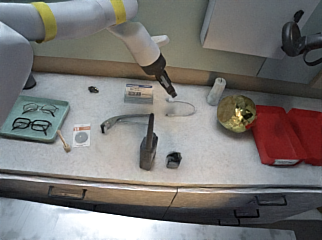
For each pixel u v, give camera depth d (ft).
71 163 1.950
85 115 2.357
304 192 2.153
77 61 2.645
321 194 2.229
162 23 2.174
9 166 1.831
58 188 2.022
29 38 0.991
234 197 2.204
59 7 1.009
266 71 2.672
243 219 3.280
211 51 2.450
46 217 2.021
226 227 2.192
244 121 2.163
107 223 2.075
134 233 2.046
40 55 2.471
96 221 2.071
